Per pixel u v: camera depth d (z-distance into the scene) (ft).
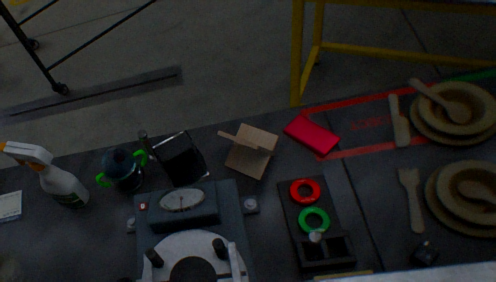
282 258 2.441
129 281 2.376
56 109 7.703
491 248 2.155
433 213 2.287
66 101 7.755
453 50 5.894
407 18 6.378
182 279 2.300
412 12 6.403
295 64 5.005
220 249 2.135
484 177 2.260
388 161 2.529
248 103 6.497
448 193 2.237
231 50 7.123
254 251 2.509
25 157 2.517
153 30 7.948
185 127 6.636
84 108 7.501
